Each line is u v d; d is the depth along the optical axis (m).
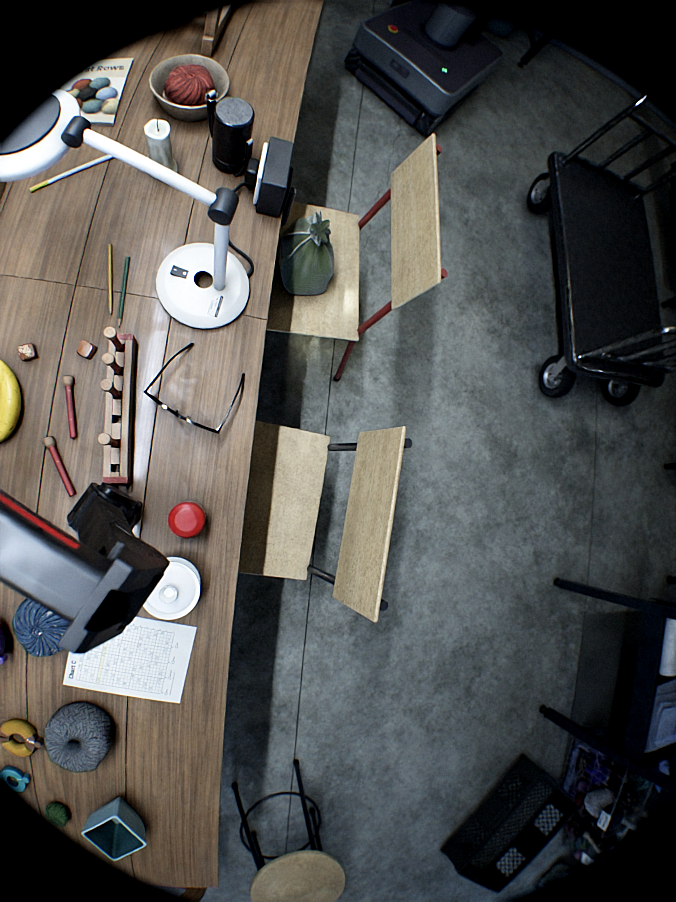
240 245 0.793
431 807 1.664
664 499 2.221
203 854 0.703
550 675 1.895
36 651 0.595
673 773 1.186
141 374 0.726
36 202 0.672
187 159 0.766
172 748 0.704
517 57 2.103
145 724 0.693
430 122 1.727
